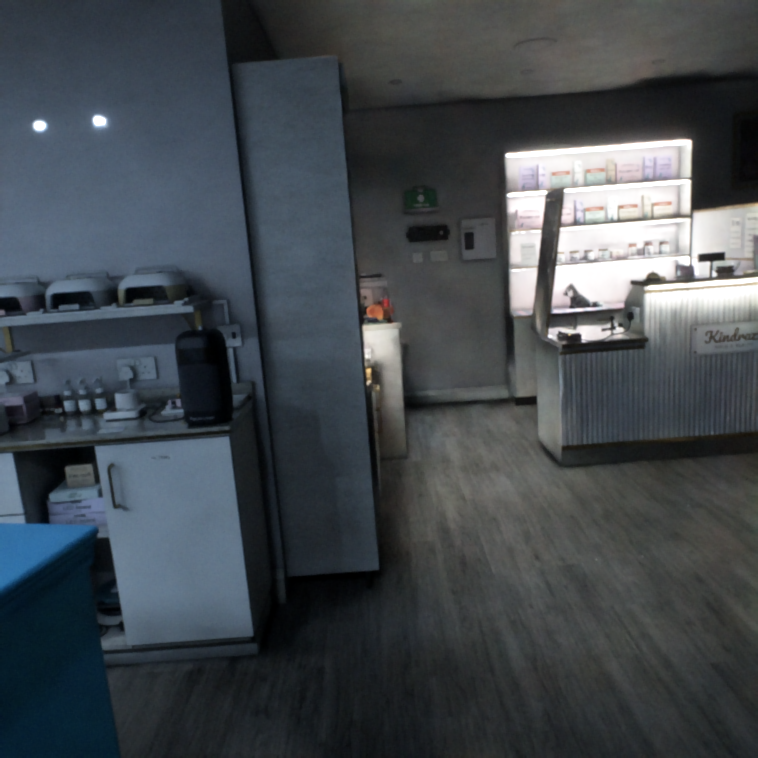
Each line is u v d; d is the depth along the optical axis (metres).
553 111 5.469
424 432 5.045
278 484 2.706
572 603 2.569
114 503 2.171
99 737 1.245
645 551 2.936
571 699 2.042
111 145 2.400
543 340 4.302
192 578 2.264
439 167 5.545
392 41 3.700
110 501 2.208
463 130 5.490
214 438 2.169
